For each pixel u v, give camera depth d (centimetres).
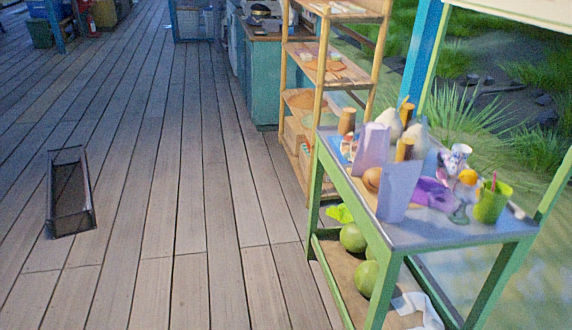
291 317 175.8
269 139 333.5
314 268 202.9
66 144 312.1
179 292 185.8
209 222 232.5
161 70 496.0
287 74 318.0
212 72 496.1
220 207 246.0
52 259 201.5
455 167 135.7
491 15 723.1
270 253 211.6
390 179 107.6
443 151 144.9
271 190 265.2
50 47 573.9
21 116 356.3
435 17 165.1
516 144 420.9
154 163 291.1
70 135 328.2
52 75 462.9
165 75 478.6
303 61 239.1
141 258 204.7
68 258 202.5
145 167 285.5
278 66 312.6
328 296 187.1
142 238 219.0
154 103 396.3
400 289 172.3
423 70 178.3
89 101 394.5
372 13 191.4
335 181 149.0
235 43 447.9
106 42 615.5
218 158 301.2
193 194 257.6
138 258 204.4
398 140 147.4
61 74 470.0
